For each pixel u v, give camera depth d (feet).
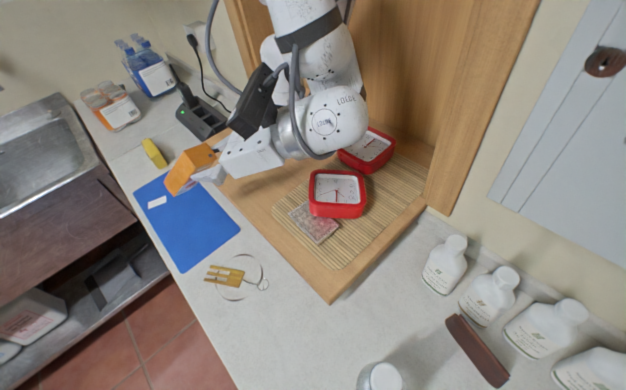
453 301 1.750
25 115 4.008
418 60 1.999
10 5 3.456
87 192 3.268
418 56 1.982
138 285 4.673
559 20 0.956
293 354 1.677
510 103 1.220
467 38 1.195
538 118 0.946
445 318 1.694
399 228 1.868
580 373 1.262
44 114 4.140
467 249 1.884
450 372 1.521
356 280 1.917
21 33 3.629
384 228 1.870
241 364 1.678
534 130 0.976
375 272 1.936
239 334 1.790
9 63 3.690
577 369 1.272
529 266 1.648
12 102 3.891
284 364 1.649
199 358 4.428
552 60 1.030
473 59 1.187
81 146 3.463
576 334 1.258
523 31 1.009
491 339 1.594
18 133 3.888
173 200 2.639
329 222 1.871
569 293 1.548
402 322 1.711
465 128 1.398
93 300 4.604
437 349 1.597
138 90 4.261
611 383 1.152
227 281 2.015
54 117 4.036
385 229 1.877
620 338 1.415
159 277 4.736
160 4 3.771
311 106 1.121
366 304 1.807
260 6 2.441
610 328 1.446
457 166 1.567
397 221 1.905
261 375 1.628
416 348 1.614
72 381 4.454
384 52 2.174
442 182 1.721
